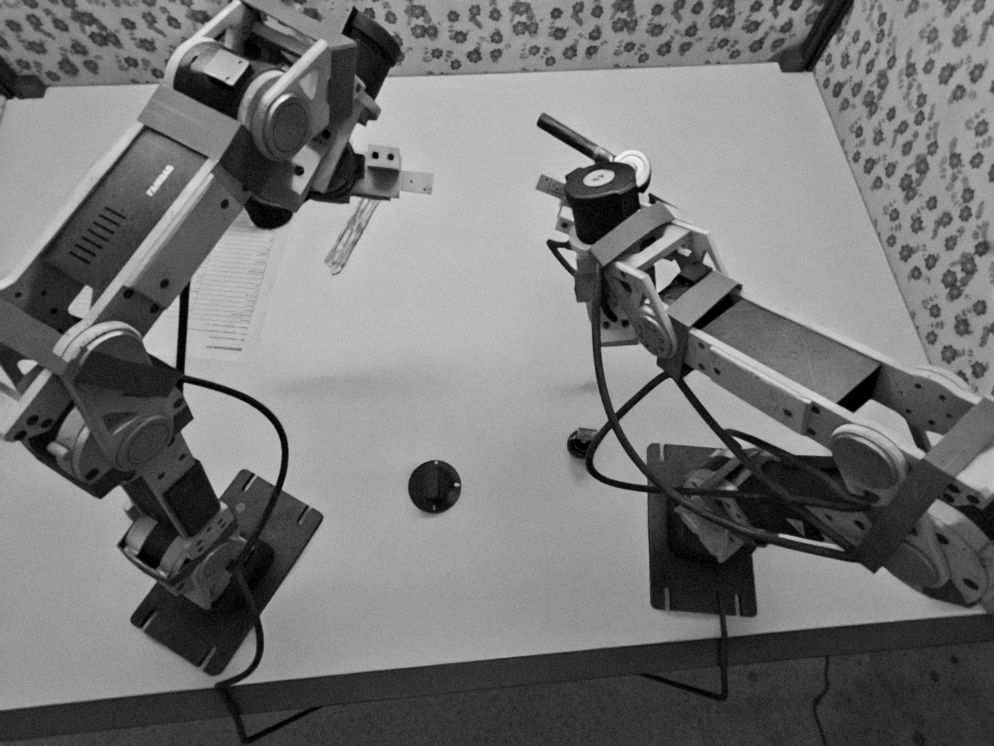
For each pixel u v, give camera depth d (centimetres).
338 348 84.2
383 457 78.1
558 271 90.5
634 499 76.9
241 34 40.5
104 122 99.3
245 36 40.8
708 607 71.0
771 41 105.8
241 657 68.3
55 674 67.2
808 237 94.5
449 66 104.6
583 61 106.1
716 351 44.4
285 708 66.7
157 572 54.2
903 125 88.2
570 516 75.8
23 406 32.1
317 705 66.9
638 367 84.5
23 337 32.8
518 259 91.2
